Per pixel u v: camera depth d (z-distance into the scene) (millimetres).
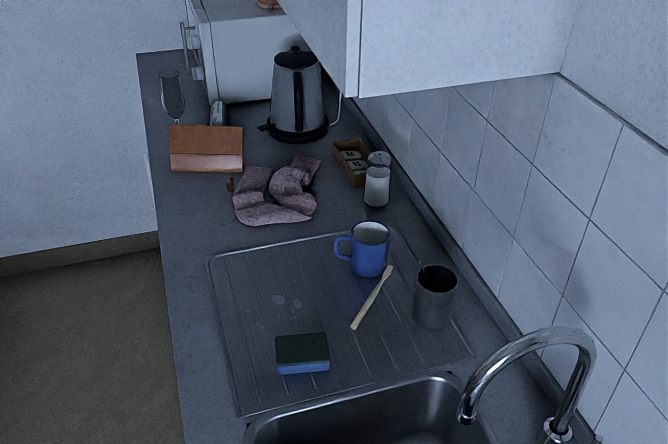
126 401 2068
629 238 784
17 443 1938
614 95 777
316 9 846
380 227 1257
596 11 782
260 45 1753
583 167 847
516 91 973
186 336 1127
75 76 2140
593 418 928
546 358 1027
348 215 1427
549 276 975
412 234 1375
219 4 1782
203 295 1212
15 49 2027
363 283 1243
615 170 787
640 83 732
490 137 1077
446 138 1248
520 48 825
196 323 1153
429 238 1365
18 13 1964
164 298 2456
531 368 1067
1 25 1970
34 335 2292
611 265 827
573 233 895
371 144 1685
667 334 749
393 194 1498
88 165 2360
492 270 1157
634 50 732
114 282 2524
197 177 1543
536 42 827
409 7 738
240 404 1010
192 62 2102
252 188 1488
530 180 979
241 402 1013
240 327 1141
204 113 1812
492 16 781
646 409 810
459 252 1269
